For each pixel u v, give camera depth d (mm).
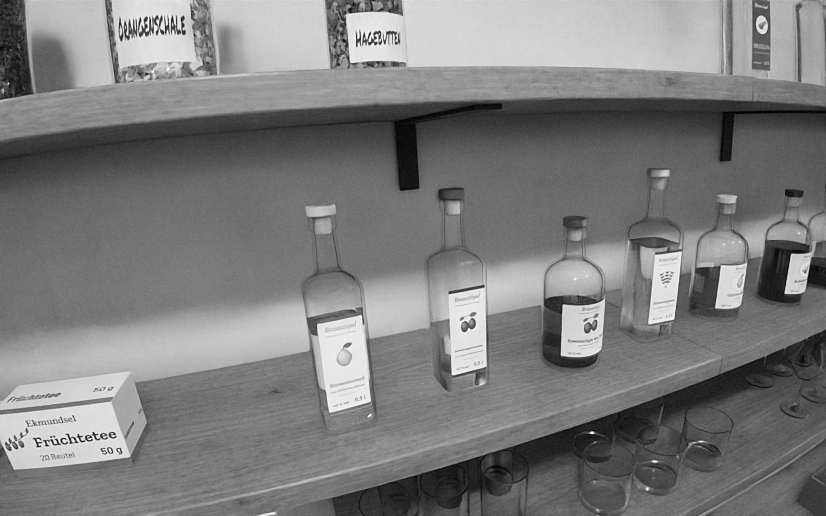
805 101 497
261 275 618
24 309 527
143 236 556
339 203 627
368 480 423
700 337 612
